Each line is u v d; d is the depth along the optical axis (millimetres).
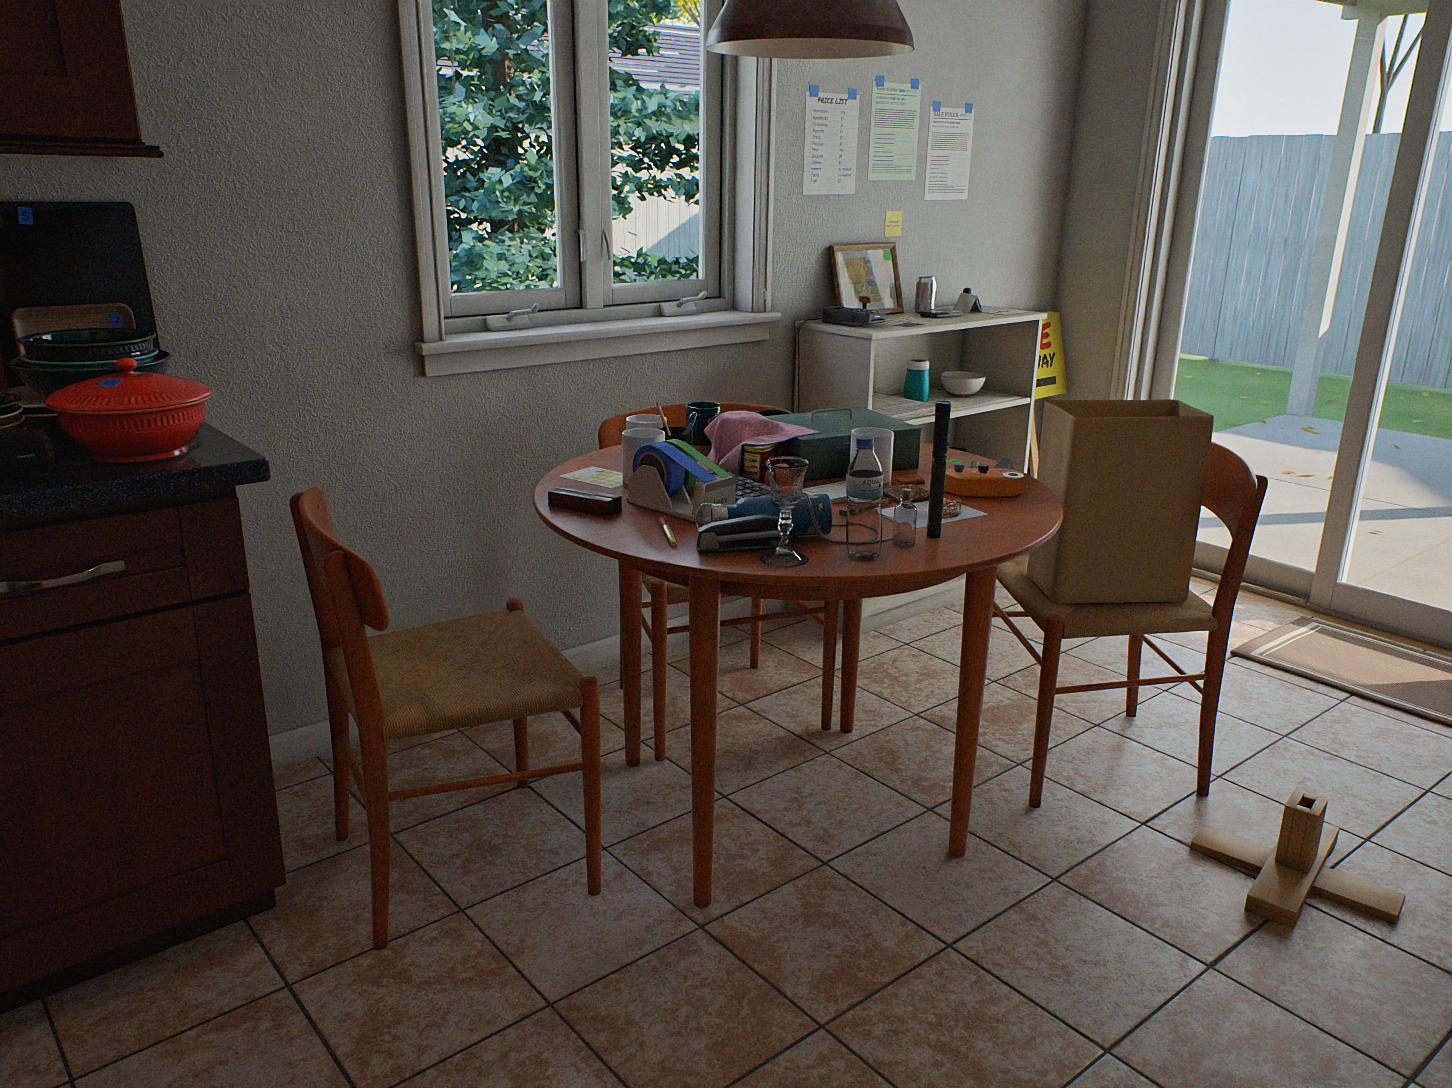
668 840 2414
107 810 1853
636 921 2156
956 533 2039
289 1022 1899
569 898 2220
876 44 2170
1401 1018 1950
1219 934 2149
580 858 2350
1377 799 2622
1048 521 2117
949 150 3638
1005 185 3860
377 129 2468
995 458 3872
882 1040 1873
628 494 2254
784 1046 1857
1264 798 2615
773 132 3144
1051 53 3839
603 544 1954
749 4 1929
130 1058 1825
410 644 2292
